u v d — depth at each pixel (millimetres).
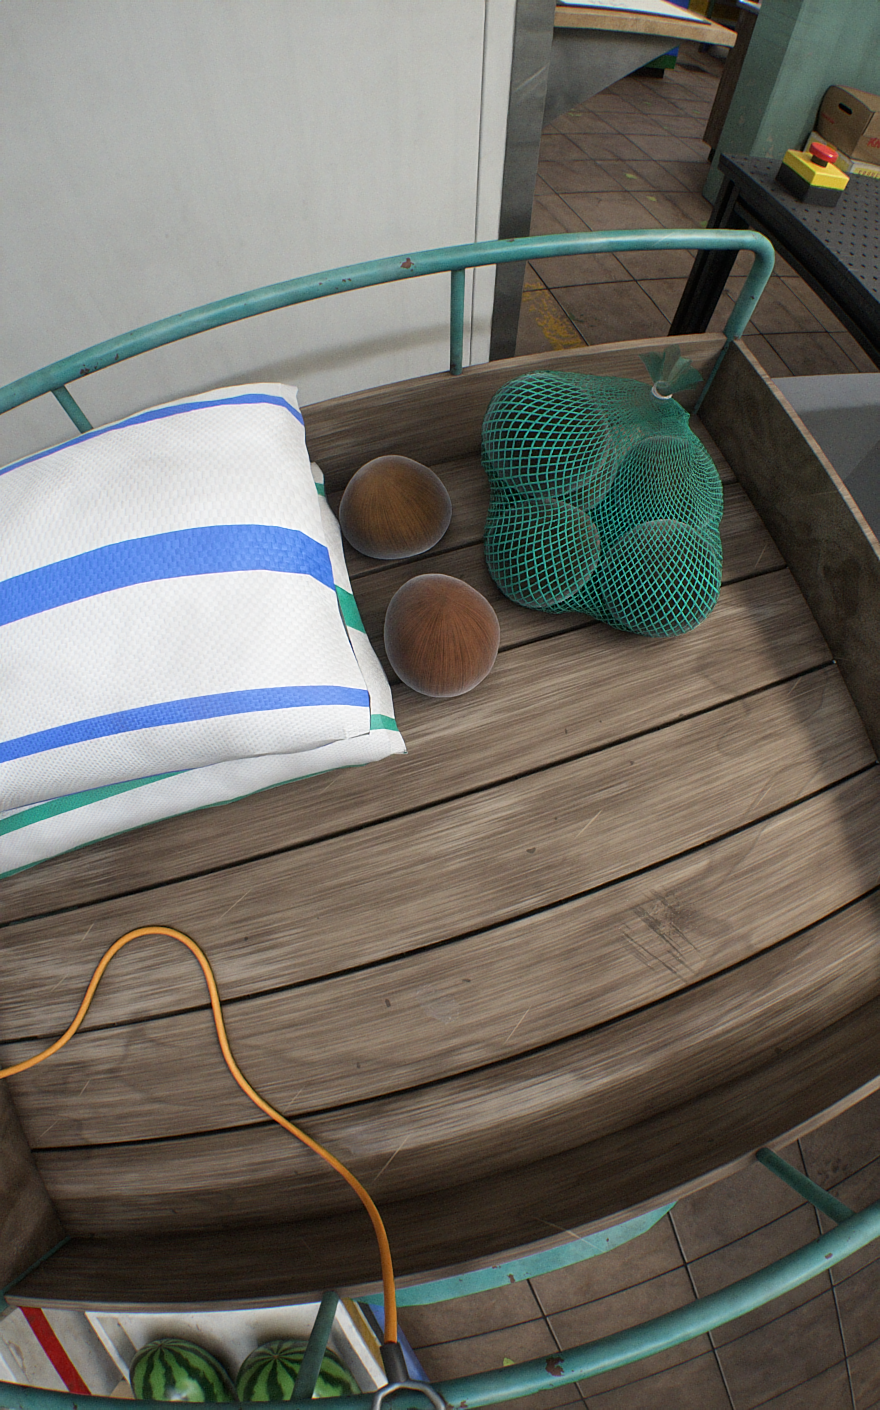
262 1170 499
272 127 485
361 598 689
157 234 563
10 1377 395
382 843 609
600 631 682
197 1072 530
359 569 700
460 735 644
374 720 544
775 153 1463
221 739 378
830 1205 275
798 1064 498
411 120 526
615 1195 400
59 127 380
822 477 596
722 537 725
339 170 568
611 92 2189
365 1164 507
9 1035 524
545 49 457
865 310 543
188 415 435
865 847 610
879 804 625
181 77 387
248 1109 520
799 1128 391
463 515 724
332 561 591
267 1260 402
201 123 449
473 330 903
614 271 1600
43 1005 540
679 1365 743
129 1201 474
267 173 541
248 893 590
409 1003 561
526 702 656
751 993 564
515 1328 793
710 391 734
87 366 422
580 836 614
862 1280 783
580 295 1552
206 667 367
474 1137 519
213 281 662
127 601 364
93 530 378
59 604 360
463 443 720
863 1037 482
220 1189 489
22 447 772
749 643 682
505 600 691
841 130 1276
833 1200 279
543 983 569
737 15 2370
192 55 368
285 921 583
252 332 768
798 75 1139
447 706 653
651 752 642
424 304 823
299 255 672
